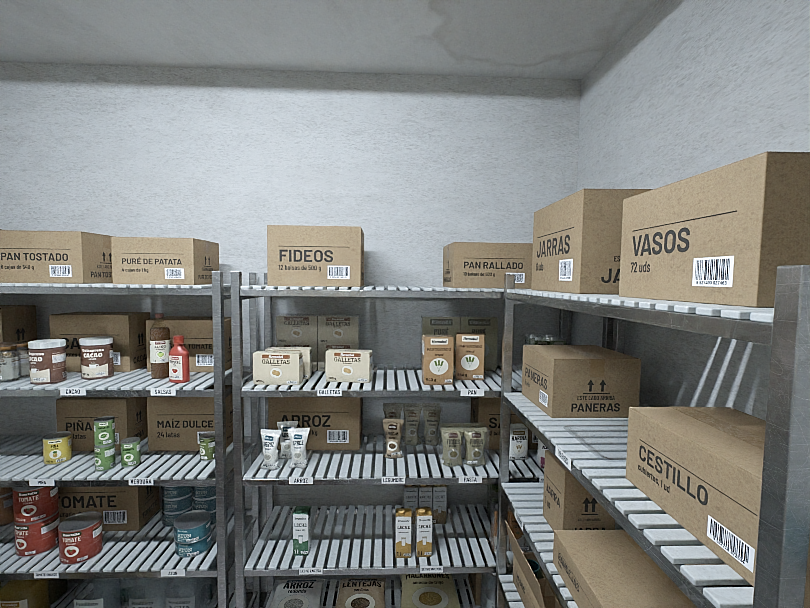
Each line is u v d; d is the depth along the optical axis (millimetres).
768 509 531
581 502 1347
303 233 1825
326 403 2057
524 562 1531
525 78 2242
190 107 2188
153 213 2218
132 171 2199
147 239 1803
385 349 2313
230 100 2193
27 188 2186
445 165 2257
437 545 2402
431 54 2021
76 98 2164
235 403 1765
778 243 661
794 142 1065
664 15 1574
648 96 1667
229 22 1786
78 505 2045
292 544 1979
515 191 2281
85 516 1925
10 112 2157
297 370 1806
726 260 726
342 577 2394
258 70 2188
